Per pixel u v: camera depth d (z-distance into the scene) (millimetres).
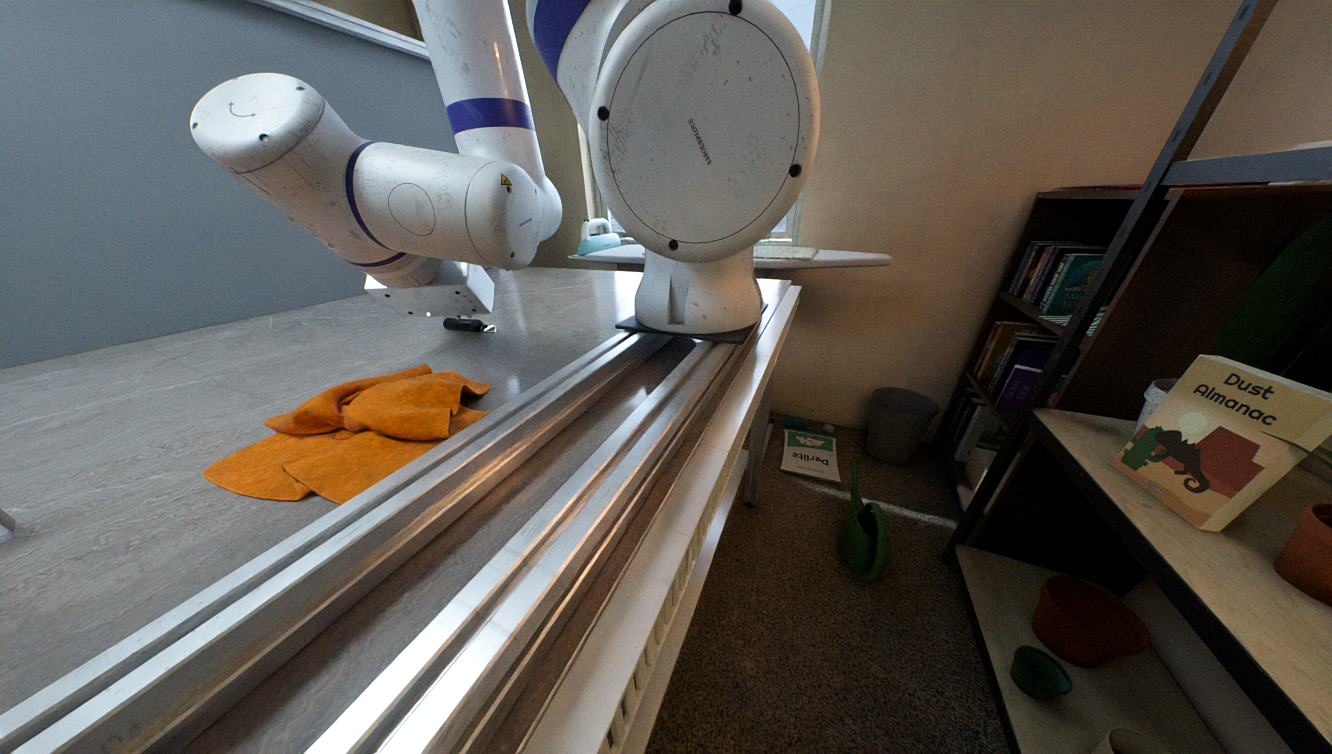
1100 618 802
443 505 247
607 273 1149
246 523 259
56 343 594
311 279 875
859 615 964
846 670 853
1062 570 1021
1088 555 974
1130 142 1014
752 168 229
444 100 395
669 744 747
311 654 180
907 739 742
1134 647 720
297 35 783
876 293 1454
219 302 747
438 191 297
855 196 1344
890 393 1548
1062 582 838
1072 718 705
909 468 1473
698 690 828
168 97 650
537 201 363
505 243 318
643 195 243
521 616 156
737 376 458
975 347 1349
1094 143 1043
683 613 766
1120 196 781
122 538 250
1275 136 766
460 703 129
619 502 223
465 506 259
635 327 495
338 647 183
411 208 302
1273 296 514
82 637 191
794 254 1185
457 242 317
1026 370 1062
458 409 382
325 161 292
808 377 1737
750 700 809
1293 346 535
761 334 595
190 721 149
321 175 295
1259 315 528
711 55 205
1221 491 501
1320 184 607
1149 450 592
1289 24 779
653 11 200
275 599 168
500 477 286
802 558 1122
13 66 527
